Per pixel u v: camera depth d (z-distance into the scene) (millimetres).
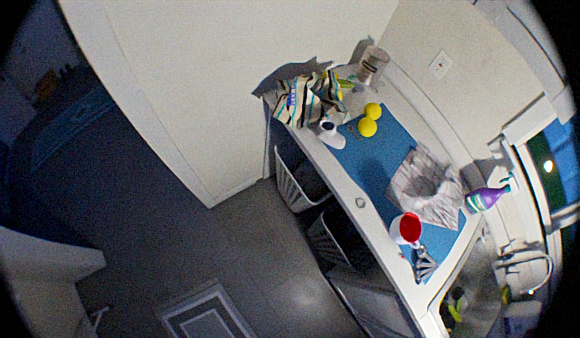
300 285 1266
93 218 1205
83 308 864
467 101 543
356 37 678
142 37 294
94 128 1512
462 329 547
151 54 342
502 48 303
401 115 747
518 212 437
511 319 333
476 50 404
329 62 751
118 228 1225
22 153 1198
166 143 600
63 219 1121
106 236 1178
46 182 1190
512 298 429
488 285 543
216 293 1172
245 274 1256
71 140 1420
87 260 891
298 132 643
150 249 1218
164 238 1267
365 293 767
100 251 1100
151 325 989
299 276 1291
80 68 1845
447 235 563
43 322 363
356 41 703
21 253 327
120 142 1497
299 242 1385
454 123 643
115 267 1104
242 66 544
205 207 1398
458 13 380
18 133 1236
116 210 1274
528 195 366
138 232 1247
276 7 413
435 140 727
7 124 943
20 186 1051
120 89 342
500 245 534
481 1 171
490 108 460
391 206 582
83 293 930
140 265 1156
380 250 526
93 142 1455
